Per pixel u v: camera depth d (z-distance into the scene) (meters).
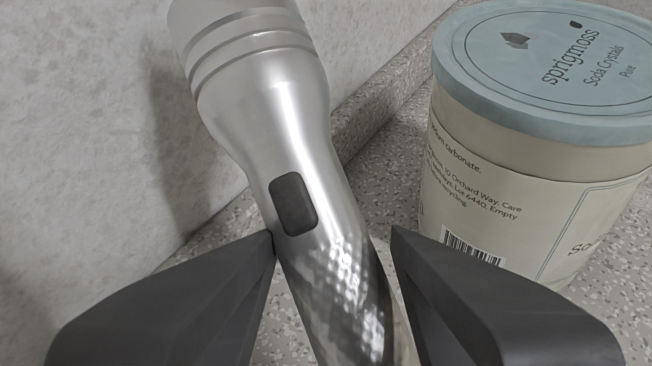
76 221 0.174
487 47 0.196
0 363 0.169
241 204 0.246
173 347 0.069
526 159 0.173
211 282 0.092
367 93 0.323
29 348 0.177
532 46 0.196
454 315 0.088
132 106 0.175
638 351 0.221
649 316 0.235
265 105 0.127
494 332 0.071
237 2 0.130
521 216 0.194
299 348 0.227
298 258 0.127
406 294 0.127
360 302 0.124
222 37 0.128
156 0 0.167
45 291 0.174
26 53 0.136
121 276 0.205
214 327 0.088
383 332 0.123
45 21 0.137
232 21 0.130
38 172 0.154
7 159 0.143
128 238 0.199
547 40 0.199
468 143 0.188
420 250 0.114
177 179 0.211
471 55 0.192
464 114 0.181
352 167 0.325
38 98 0.144
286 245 0.129
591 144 0.157
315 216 0.124
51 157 0.155
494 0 0.228
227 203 0.252
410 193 0.304
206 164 0.224
